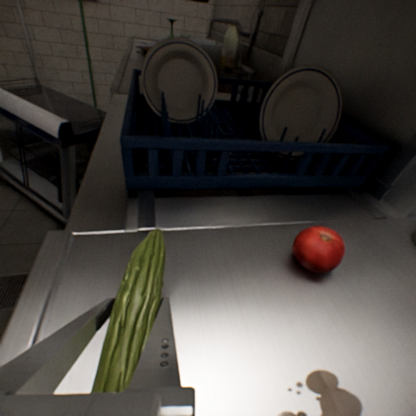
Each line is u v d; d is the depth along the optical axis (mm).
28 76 2013
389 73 467
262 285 288
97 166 453
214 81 611
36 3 1722
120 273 277
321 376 219
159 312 161
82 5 1735
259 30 1180
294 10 896
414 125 426
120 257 294
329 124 529
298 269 314
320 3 645
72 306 241
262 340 238
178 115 629
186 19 1945
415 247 377
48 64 1982
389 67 466
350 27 552
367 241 374
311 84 488
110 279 270
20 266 1194
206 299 265
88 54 1887
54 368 112
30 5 1723
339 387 215
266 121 495
